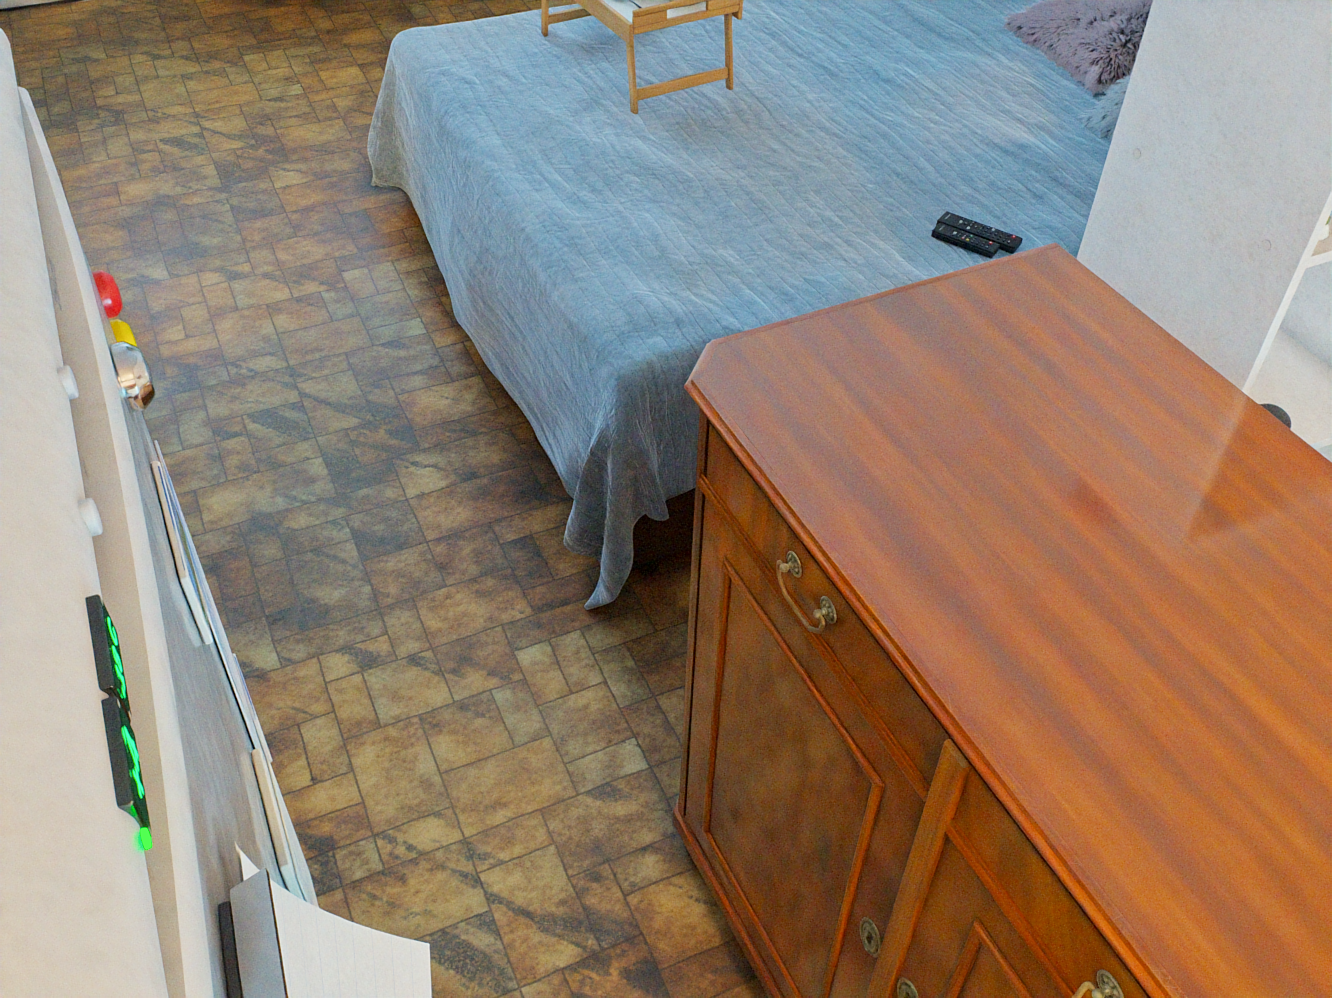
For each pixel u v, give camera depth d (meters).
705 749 1.770
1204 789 1.014
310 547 2.614
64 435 0.418
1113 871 0.958
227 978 0.357
